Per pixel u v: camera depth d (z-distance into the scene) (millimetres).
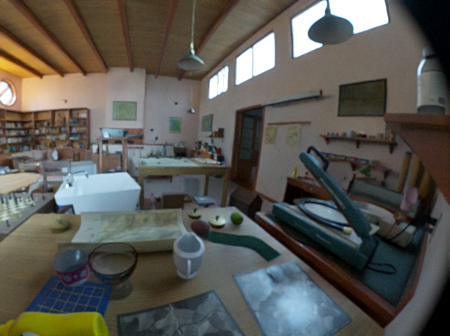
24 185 1360
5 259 304
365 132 1381
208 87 6520
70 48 3788
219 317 262
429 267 124
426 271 130
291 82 2475
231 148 4901
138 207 2737
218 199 3332
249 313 267
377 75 1077
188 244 409
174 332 230
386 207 631
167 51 4608
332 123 1839
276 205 663
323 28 795
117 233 532
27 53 3171
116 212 587
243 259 438
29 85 5234
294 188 2374
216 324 247
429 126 135
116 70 5742
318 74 1905
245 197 2028
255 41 3254
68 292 275
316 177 476
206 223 547
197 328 240
